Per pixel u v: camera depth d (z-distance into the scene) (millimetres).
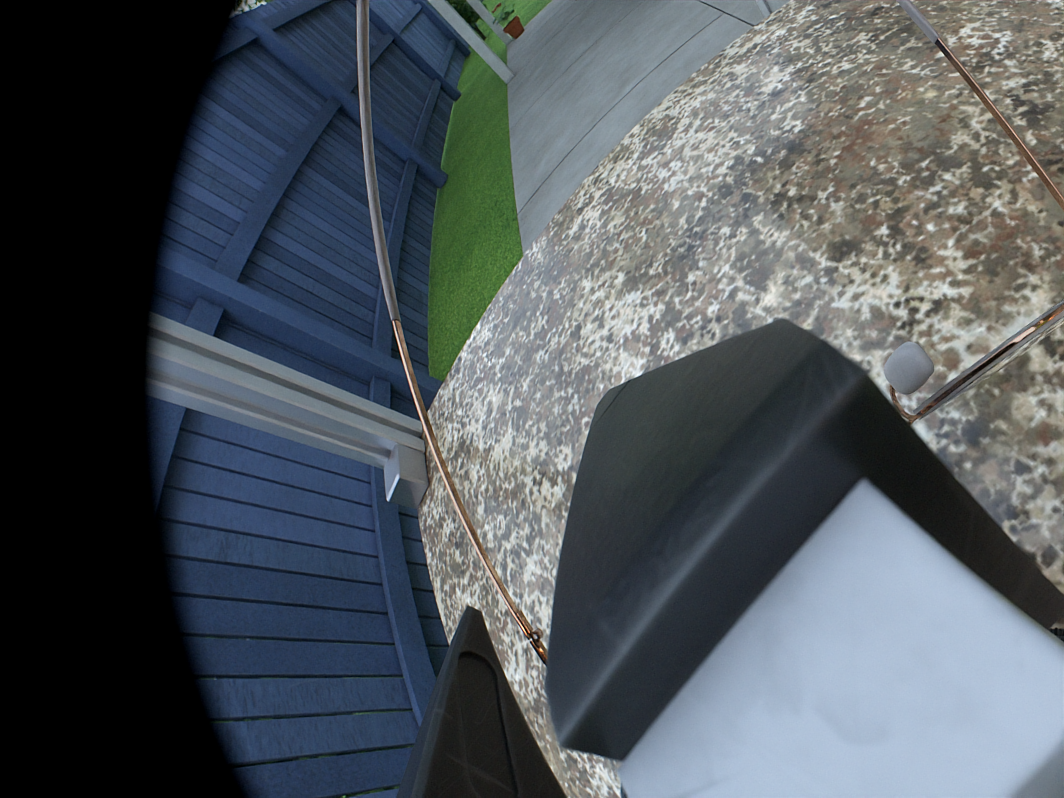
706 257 205
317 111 980
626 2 2379
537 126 1990
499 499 184
